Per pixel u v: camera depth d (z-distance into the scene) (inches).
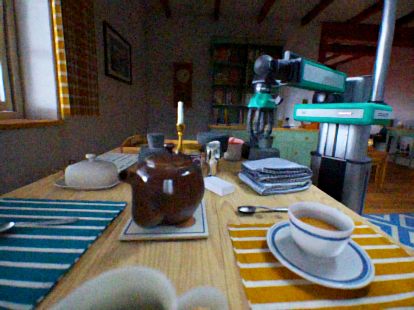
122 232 12.92
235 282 9.81
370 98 34.82
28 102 46.28
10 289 8.80
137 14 99.60
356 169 39.76
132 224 13.88
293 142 109.71
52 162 45.62
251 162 25.14
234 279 9.99
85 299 5.31
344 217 11.43
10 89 43.83
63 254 11.17
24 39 44.14
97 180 20.53
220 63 110.75
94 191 20.15
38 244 11.90
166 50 115.70
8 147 35.17
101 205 17.05
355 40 118.62
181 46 115.66
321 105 35.69
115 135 78.48
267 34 116.58
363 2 95.49
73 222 14.34
